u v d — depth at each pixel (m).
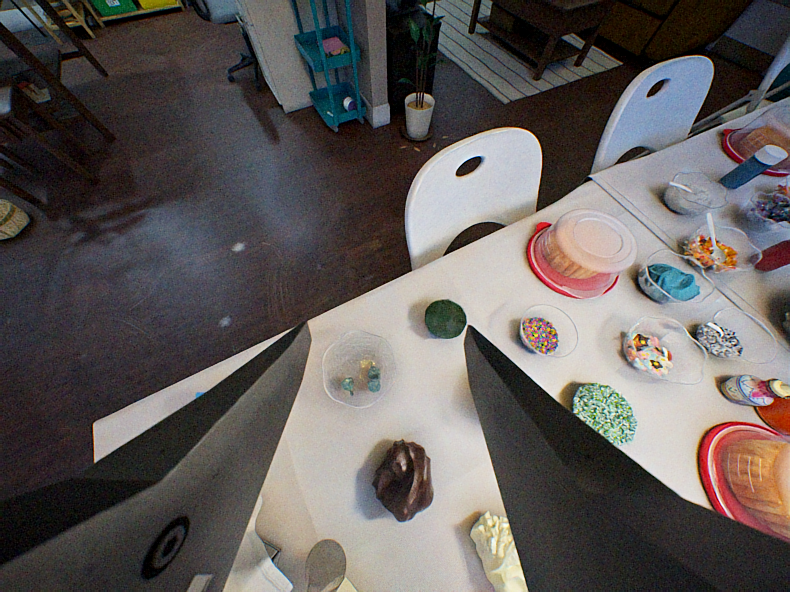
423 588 0.359
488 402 0.076
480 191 0.735
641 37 2.256
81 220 1.577
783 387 0.405
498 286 0.562
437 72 2.312
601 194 0.679
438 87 2.209
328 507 0.397
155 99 2.122
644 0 2.138
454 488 0.408
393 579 0.363
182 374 1.191
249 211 1.612
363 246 1.501
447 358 0.495
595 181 0.699
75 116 1.717
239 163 1.798
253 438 0.067
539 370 0.486
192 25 2.691
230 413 0.057
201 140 1.902
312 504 0.399
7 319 1.303
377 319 0.528
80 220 1.577
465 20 2.749
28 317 1.308
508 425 0.065
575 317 0.532
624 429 0.413
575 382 0.477
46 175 1.742
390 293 0.554
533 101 2.125
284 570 0.367
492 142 0.648
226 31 2.636
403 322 0.526
